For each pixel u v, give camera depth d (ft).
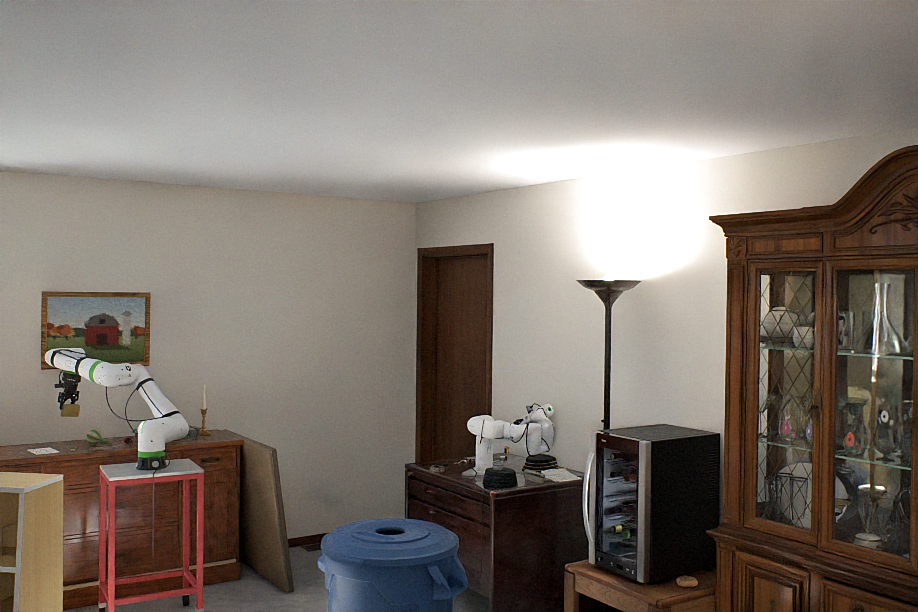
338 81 9.343
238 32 7.613
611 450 13.555
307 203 20.217
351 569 11.684
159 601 16.544
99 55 8.416
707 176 14.298
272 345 19.818
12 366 16.908
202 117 11.377
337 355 20.717
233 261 19.279
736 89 9.493
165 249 18.463
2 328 16.799
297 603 16.524
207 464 17.431
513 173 16.321
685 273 14.679
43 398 17.222
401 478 21.752
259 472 17.316
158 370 18.434
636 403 15.605
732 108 10.454
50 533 11.582
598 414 16.408
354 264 20.915
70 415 16.912
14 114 11.326
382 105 10.517
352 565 11.673
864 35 7.486
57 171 16.792
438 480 16.273
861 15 6.957
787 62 8.376
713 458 13.705
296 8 6.948
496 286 19.041
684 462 13.346
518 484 15.426
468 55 8.262
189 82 9.467
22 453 16.007
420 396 21.574
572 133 12.199
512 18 7.136
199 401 18.926
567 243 17.129
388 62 8.547
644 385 15.445
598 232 16.409
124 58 8.514
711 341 14.230
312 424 20.399
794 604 11.377
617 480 14.049
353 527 12.739
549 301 17.576
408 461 21.853
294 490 20.184
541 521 15.384
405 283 21.701
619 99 10.045
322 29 7.497
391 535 12.223
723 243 14.032
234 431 19.370
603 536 13.906
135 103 10.569
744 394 12.176
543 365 17.730
